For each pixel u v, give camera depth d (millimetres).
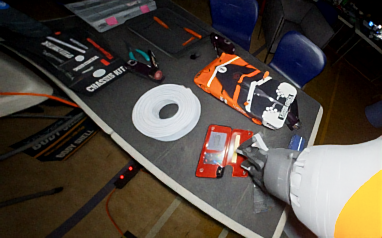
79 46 248
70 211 543
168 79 391
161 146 305
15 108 247
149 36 432
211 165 317
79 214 549
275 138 425
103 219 575
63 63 221
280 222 317
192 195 285
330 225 78
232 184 322
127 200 656
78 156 651
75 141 630
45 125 648
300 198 104
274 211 322
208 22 1634
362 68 2675
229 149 353
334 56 2423
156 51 421
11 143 577
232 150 355
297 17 1409
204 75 349
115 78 329
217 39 476
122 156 745
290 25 1352
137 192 693
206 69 368
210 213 280
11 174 536
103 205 602
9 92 233
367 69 2764
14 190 520
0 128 590
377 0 4770
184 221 710
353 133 1593
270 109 351
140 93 343
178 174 291
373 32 1831
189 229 699
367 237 57
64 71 246
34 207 514
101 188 632
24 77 257
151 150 293
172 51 437
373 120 1776
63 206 542
